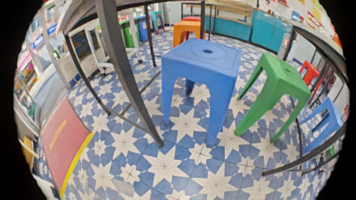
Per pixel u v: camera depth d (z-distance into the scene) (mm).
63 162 361
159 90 899
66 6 61
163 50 1462
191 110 757
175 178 458
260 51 1628
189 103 800
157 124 687
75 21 142
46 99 888
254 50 1615
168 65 376
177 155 550
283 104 747
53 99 877
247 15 1635
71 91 967
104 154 516
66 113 708
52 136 479
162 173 476
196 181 443
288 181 286
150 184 428
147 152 558
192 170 488
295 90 277
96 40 1003
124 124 681
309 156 131
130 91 248
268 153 486
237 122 674
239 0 1476
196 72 336
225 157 523
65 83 936
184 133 642
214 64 326
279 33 1279
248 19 1727
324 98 726
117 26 146
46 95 977
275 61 390
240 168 463
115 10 122
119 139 602
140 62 1201
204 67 314
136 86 263
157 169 491
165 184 433
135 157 531
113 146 564
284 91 310
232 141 586
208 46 435
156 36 2038
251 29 1790
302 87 258
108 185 378
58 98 886
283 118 645
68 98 875
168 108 548
